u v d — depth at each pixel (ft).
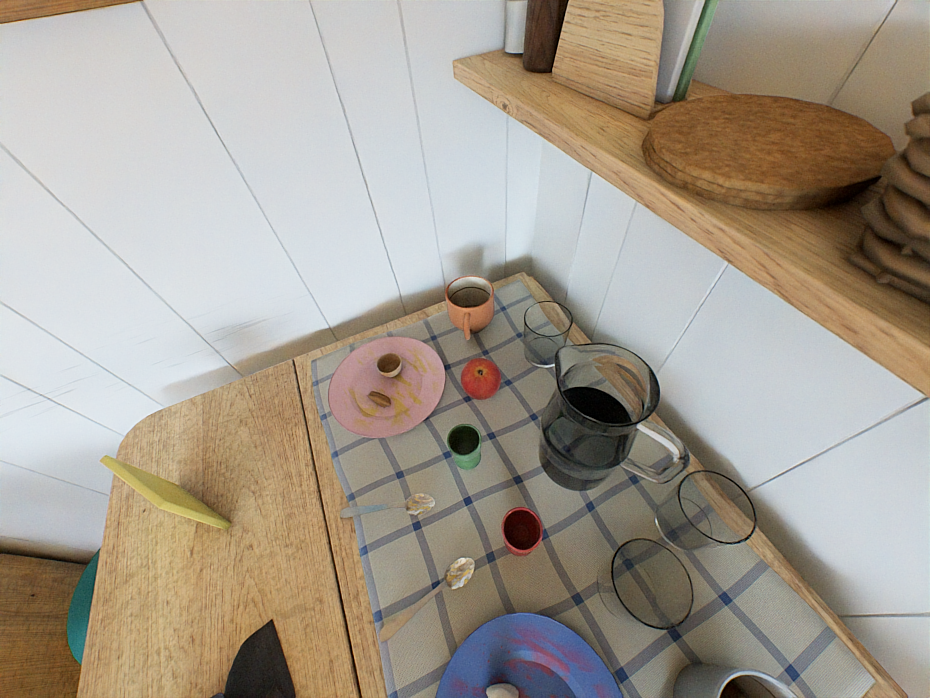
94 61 1.200
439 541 1.540
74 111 1.260
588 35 1.089
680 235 1.498
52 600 2.750
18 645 2.455
